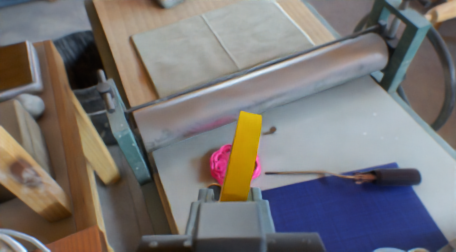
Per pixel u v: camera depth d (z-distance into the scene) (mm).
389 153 688
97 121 1609
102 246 657
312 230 607
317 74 708
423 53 2049
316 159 687
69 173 845
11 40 2305
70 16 2428
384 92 775
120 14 1007
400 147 694
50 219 762
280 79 694
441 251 520
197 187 666
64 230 763
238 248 154
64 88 1050
